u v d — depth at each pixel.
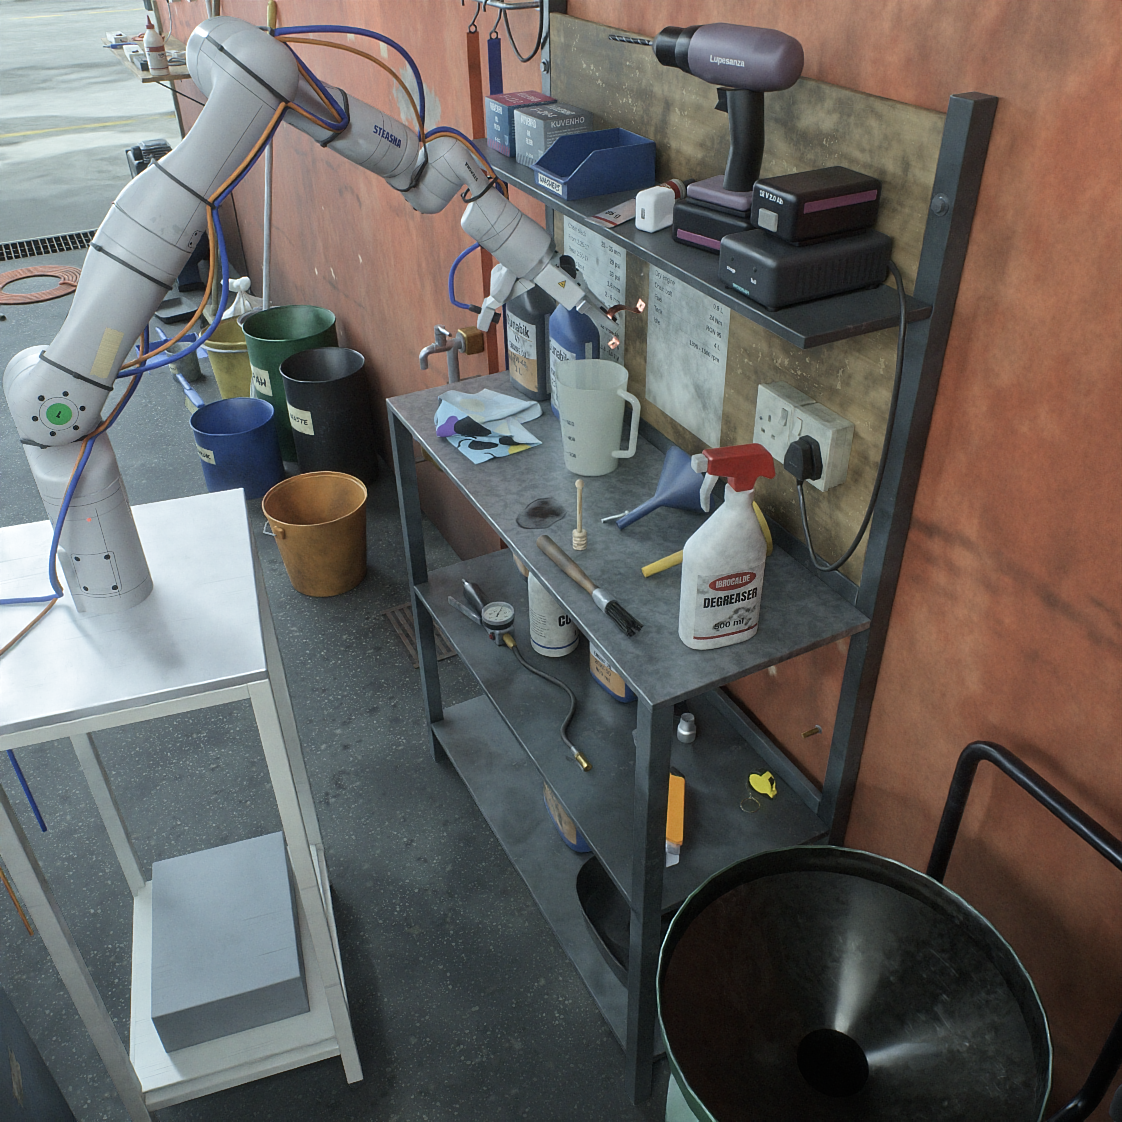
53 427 1.154
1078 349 0.991
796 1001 1.139
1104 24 0.881
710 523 1.211
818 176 1.083
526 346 1.806
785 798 1.610
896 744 1.416
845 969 1.154
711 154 1.361
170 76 4.009
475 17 1.814
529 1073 1.771
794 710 1.625
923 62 1.059
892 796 1.458
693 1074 1.020
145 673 1.223
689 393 1.574
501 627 1.904
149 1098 1.615
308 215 3.485
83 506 1.231
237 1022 1.665
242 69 1.072
